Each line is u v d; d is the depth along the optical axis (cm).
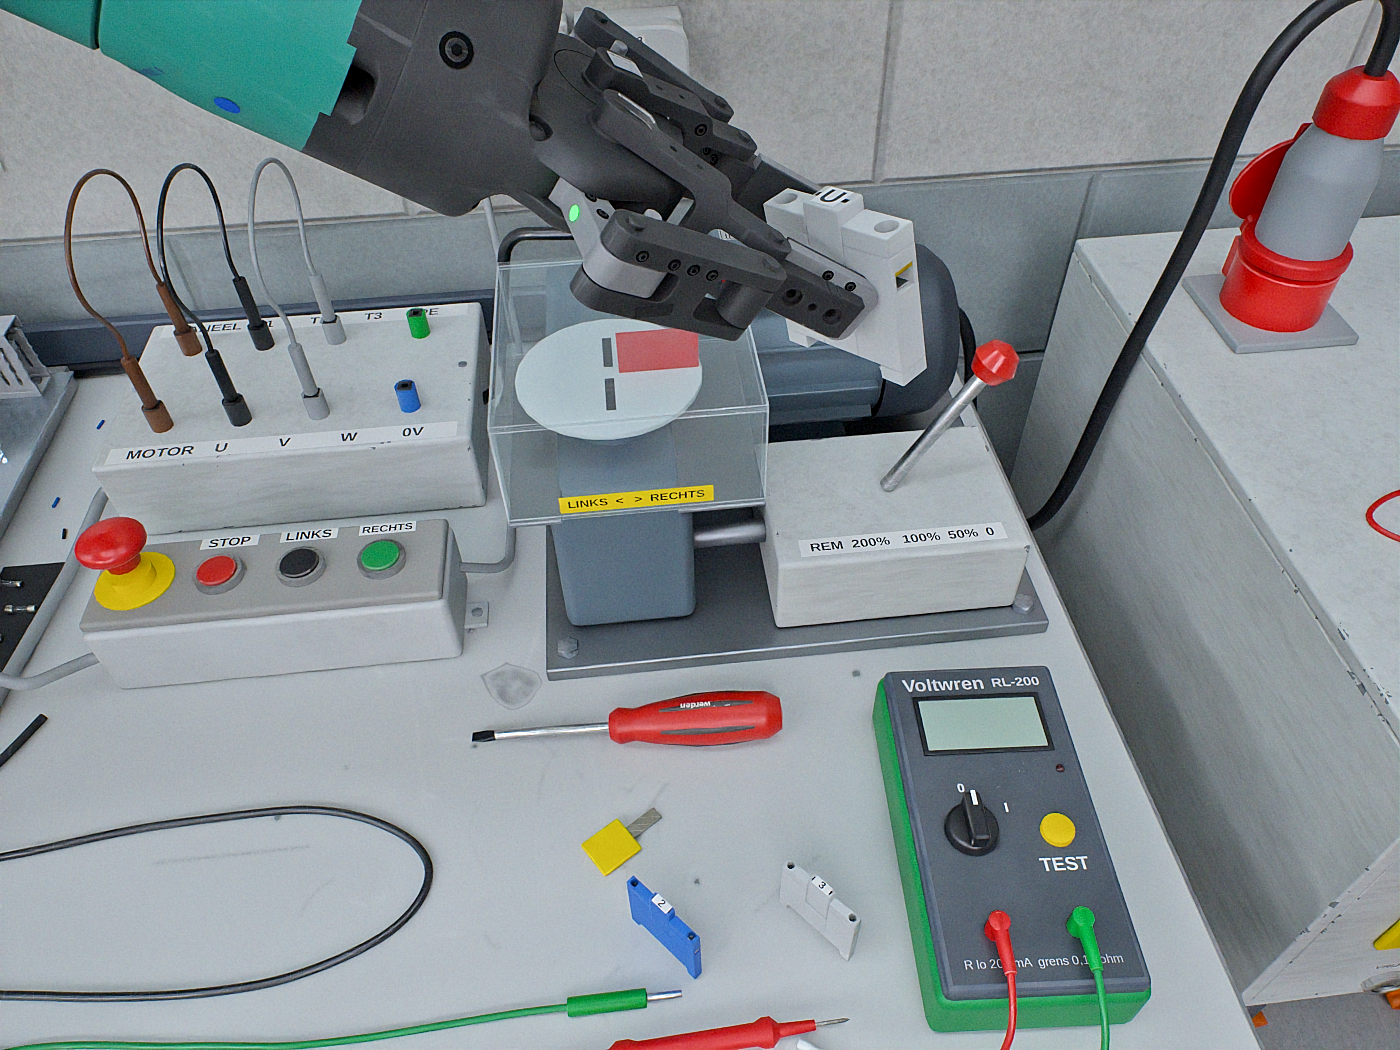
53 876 57.5
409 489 75.0
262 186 83.7
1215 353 72.6
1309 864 60.2
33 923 55.7
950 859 52.1
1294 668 59.9
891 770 57.4
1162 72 85.1
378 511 76.2
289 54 24.0
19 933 55.3
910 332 33.8
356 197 85.3
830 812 59.5
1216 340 73.6
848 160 87.7
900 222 31.7
